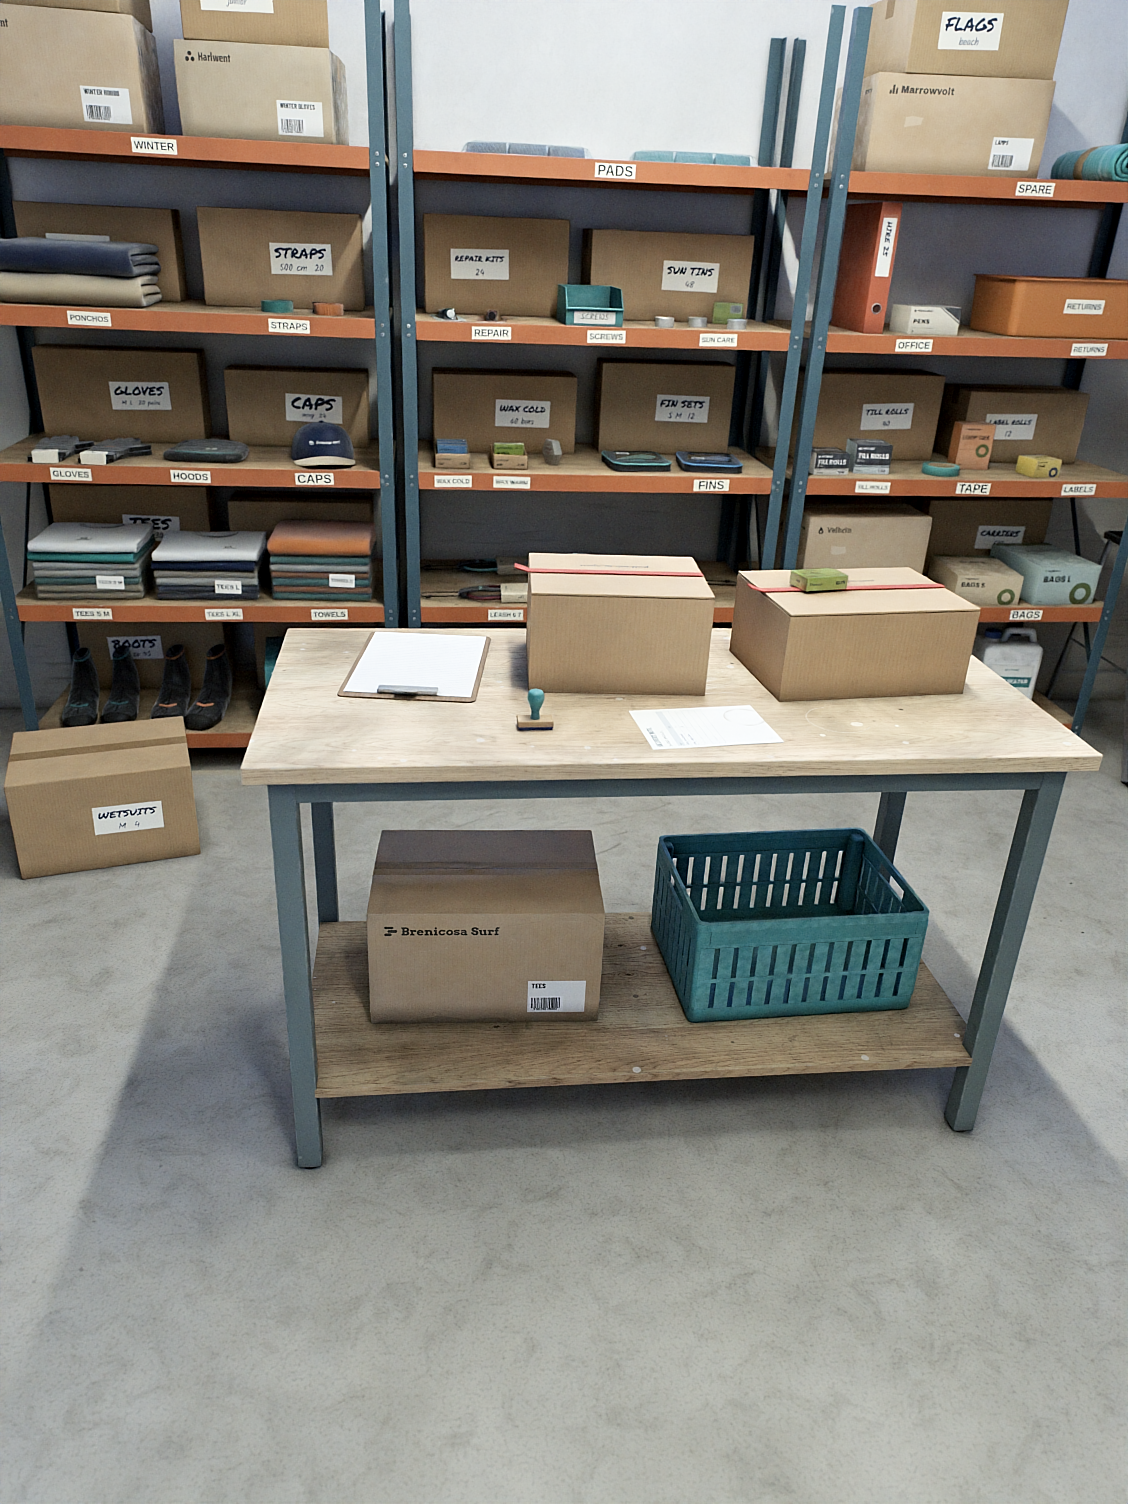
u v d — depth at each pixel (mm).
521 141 3092
